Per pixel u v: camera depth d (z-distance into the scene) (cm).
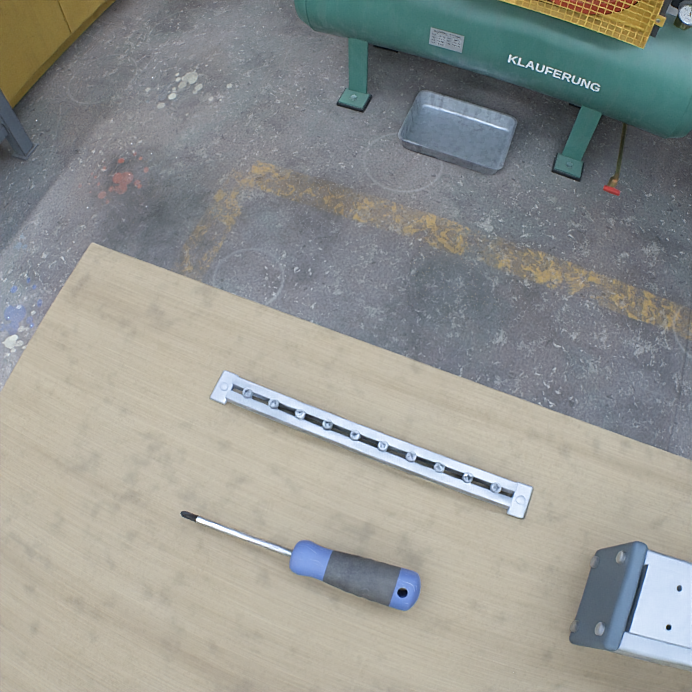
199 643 43.0
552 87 142.3
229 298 56.1
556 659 42.3
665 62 124.0
